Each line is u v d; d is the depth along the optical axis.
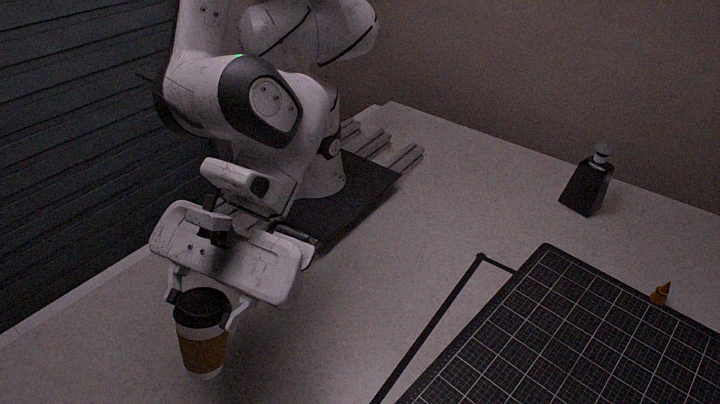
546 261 0.910
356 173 1.051
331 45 0.786
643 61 1.108
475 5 1.270
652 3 1.039
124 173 1.483
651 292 0.859
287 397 0.674
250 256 0.519
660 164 1.207
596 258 0.925
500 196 1.077
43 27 1.127
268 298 0.495
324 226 0.904
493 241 0.954
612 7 1.087
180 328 0.509
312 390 0.684
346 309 0.803
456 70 1.406
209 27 0.550
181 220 0.552
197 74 0.491
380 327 0.776
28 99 1.162
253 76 0.469
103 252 1.532
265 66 0.483
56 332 0.747
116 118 1.378
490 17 1.264
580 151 1.313
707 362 0.742
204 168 0.488
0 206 1.207
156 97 0.537
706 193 1.179
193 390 0.677
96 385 0.678
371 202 1.035
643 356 0.746
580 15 1.135
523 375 0.712
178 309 0.505
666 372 0.725
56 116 1.236
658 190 1.245
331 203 0.961
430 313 0.803
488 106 1.406
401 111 1.399
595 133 1.263
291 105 0.510
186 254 0.533
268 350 0.734
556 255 0.924
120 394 0.668
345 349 0.740
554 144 1.347
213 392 0.676
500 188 1.103
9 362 0.702
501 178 1.136
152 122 1.488
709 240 0.980
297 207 0.947
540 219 1.016
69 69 1.211
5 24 1.055
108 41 1.273
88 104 1.296
